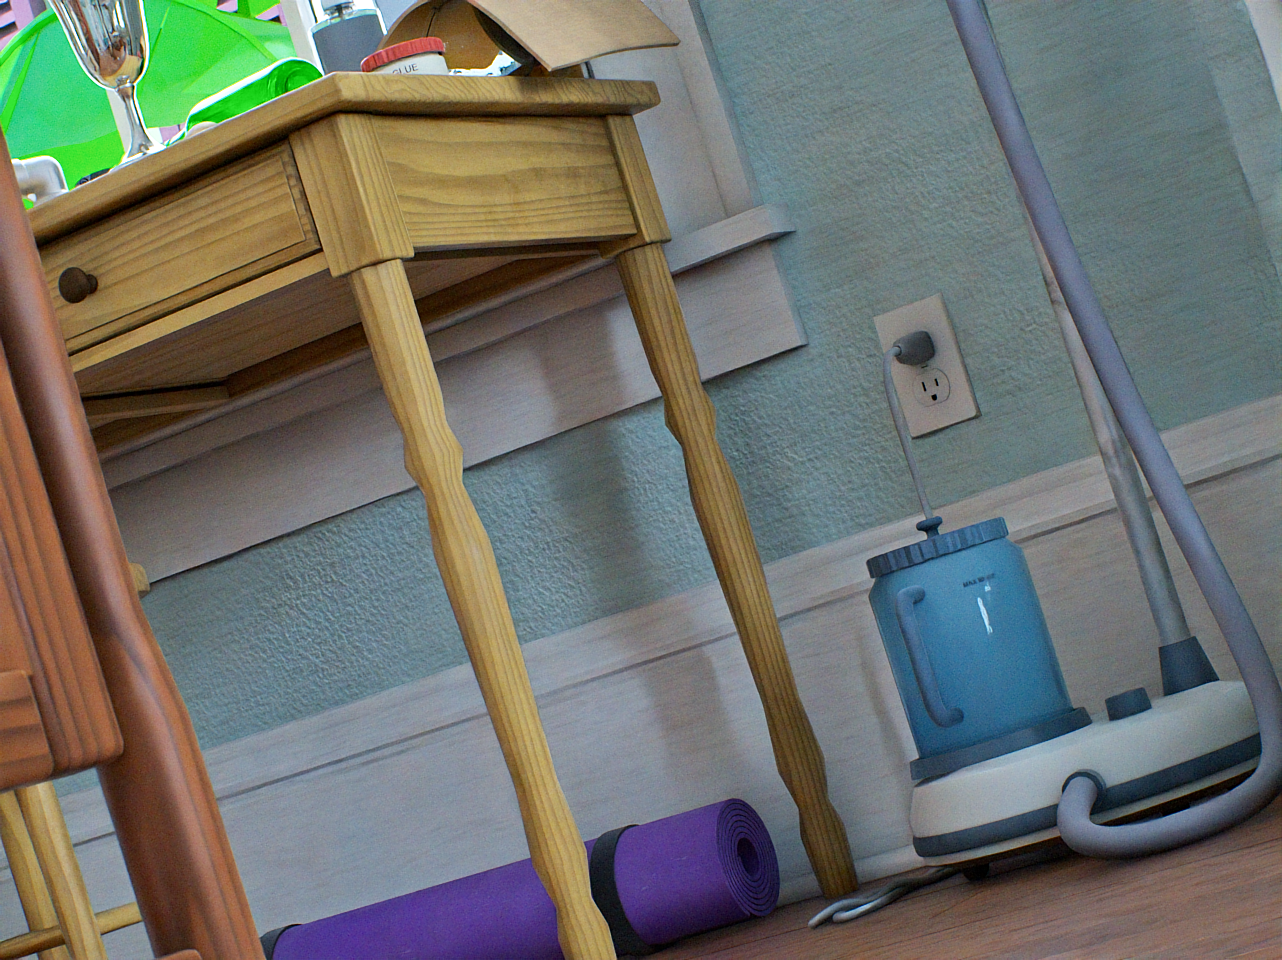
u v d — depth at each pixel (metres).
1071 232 2.953
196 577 3.413
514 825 3.243
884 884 2.968
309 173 2.646
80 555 1.207
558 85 2.899
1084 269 2.681
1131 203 2.925
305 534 3.348
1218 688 2.665
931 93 3.001
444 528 2.625
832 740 3.080
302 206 2.657
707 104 3.079
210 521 3.377
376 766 3.309
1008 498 2.992
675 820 2.994
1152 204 2.916
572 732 3.204
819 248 3.065
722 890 2.943
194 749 1.210
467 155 2.794
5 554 1.161
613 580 3.194
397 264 2.644
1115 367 2.648
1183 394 2.919
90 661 1.182
